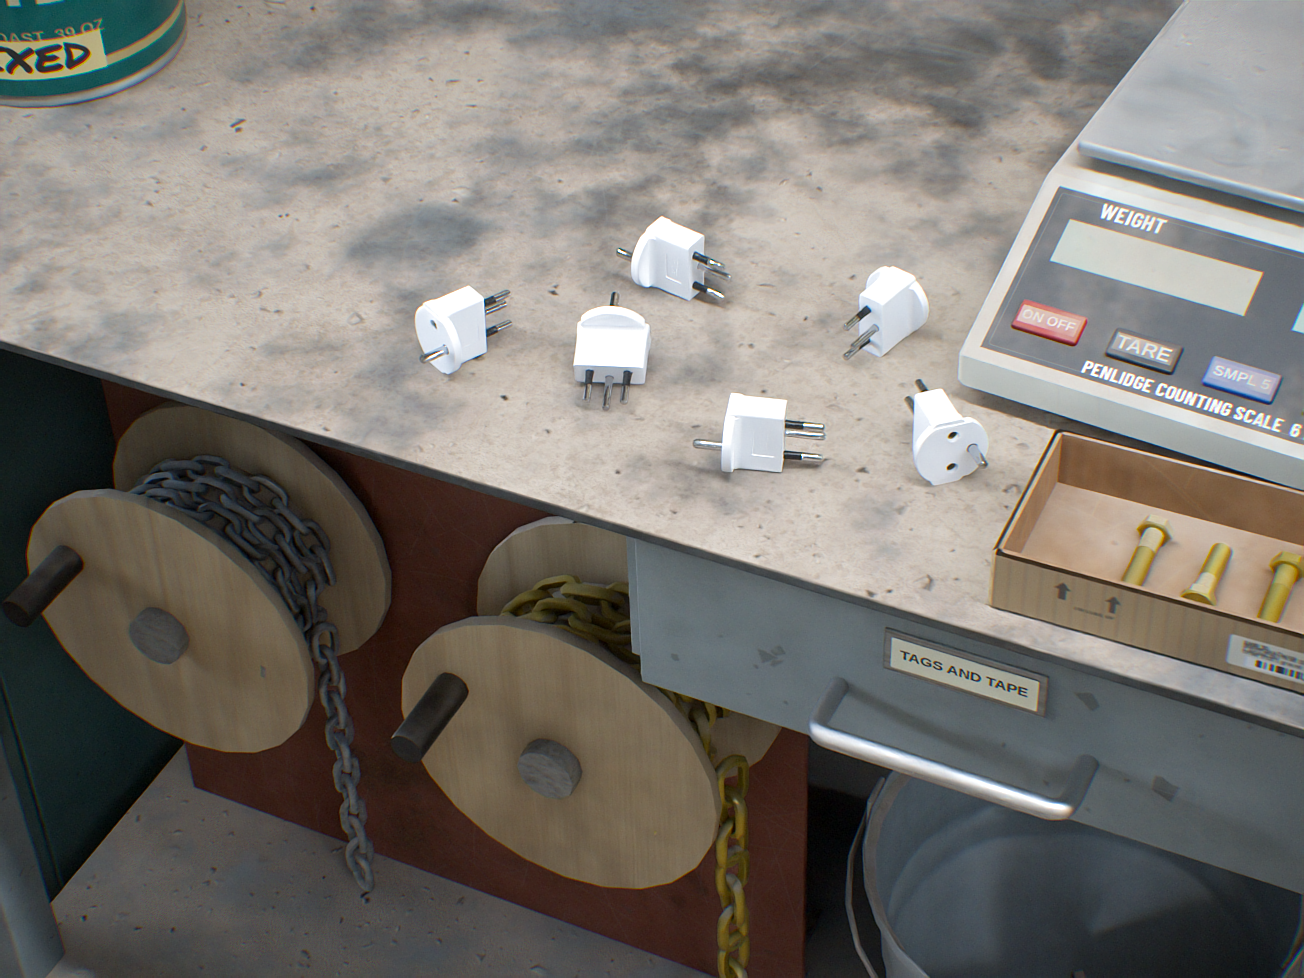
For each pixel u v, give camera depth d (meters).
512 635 1.493
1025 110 1.432
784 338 1.275
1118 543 1.142
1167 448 1.180
